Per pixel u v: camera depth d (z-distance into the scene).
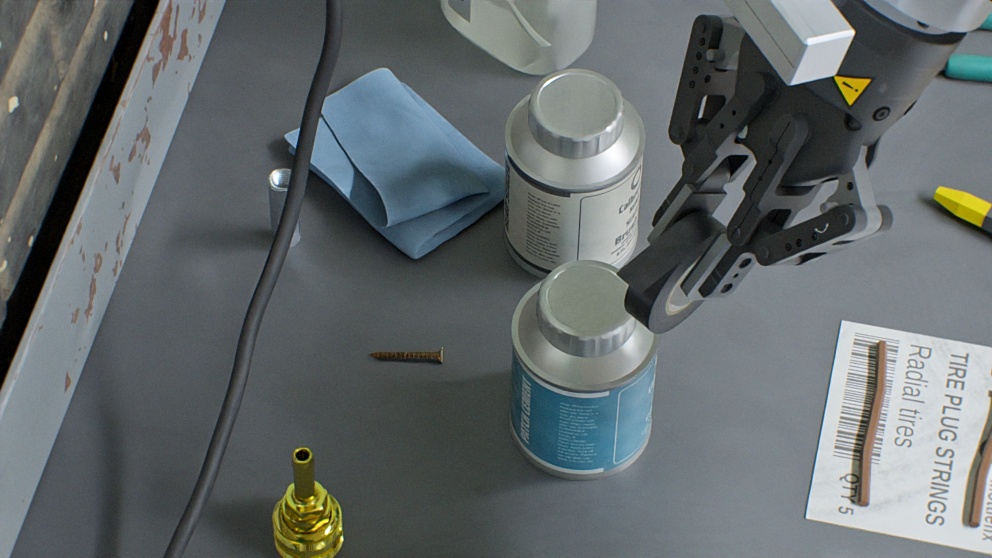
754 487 1.387
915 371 1.430
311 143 1.332
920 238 1.485
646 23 1.578
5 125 1.299
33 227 1.379
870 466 1.390
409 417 1.411
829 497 1.383
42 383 1.357
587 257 1.448
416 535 1.368
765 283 1.466
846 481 1.389
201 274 1.465
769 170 1.191
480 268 1.470
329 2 1.316
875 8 1.133
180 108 1.525
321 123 1.520
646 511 1.378
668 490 1.385
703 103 1.542
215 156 1.515
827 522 1.374
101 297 1.435
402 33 1.571
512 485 1.386
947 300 1.460
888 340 1.442
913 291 1.463
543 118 1.397
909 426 1.409
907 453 1.399
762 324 1.449
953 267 1.473
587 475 1.386
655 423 1.410
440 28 1.574
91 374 1.425
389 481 1.387
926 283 1.467
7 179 1.317
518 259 1.469
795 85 1.186
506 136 1.423
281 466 1.392
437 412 1.413
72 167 1.427
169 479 1.386
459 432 1.405
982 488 1.380
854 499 1.382
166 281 1.462
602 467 1.383
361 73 1.553
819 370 1.431
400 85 1.528
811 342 1.442
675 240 1.225
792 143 1.179
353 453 1.397
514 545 1.365
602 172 1.406
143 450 1.397
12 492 1.340
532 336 1.339
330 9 1.317
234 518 1.373
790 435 1.406
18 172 1.331
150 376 1.425
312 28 1.573
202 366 1.429
